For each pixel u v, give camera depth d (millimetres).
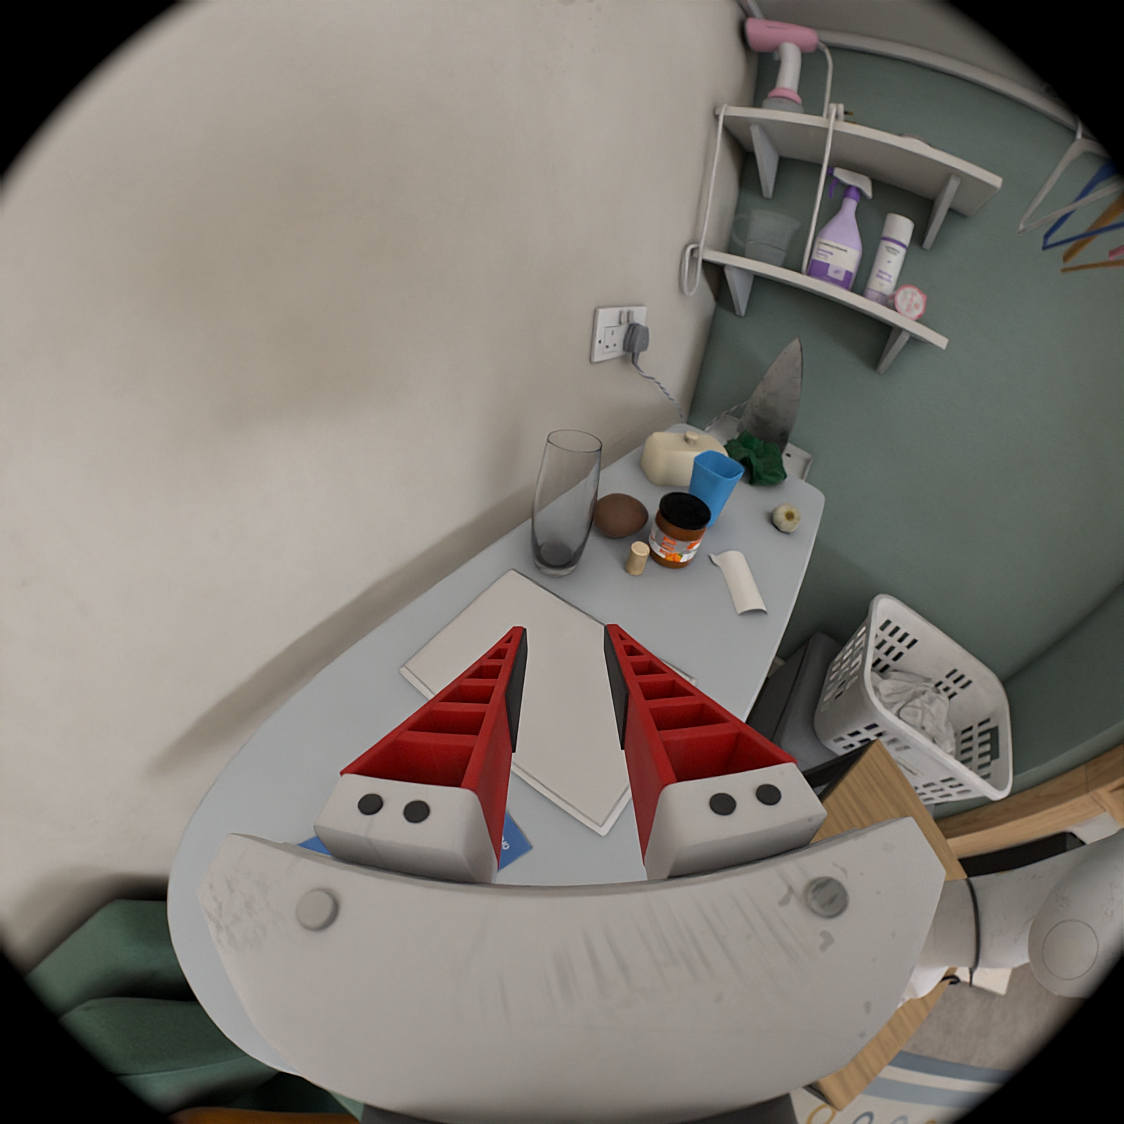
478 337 340
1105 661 232
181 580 210
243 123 68
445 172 194
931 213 275
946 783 468
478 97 152
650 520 514
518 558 448
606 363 543
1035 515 402
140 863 195
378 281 226
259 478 239
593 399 573
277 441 238
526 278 334
